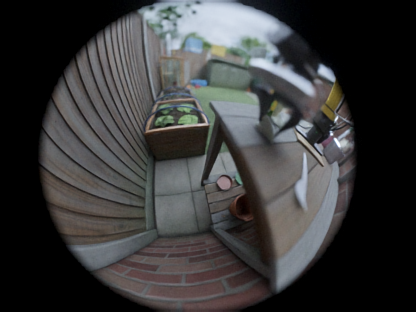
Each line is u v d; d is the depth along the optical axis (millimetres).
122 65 311
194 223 727
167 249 367
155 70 1124
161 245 427
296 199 98
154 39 662
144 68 692
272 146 170
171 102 1116
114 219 277
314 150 176
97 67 129
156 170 1023
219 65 2458
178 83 1977
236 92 3176
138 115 732
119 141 449
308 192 101
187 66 2877
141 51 474
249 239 314
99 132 274
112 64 217
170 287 73
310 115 1449
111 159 368
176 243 476
